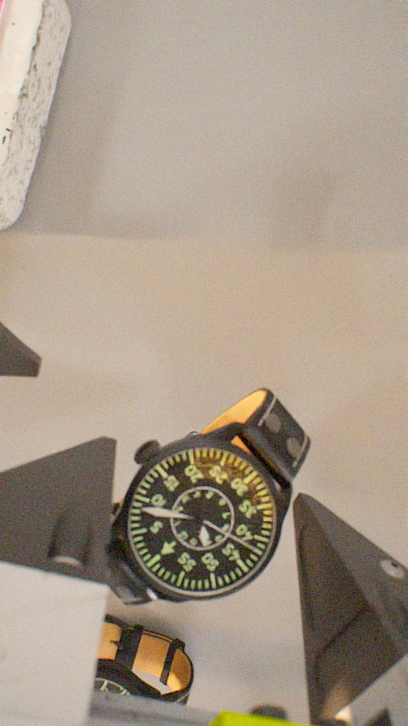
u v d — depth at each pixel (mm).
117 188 256
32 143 244
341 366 262
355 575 123
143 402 262
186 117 254
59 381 261
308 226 258
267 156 256
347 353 261
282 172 256
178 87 253
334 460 264
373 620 112
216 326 260
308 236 258
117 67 253
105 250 257
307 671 127
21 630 75
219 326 260
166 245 258
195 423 263
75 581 84
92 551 96
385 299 260
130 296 259
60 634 77
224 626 269
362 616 115
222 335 260
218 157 256
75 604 81
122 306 259
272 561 267
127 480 264
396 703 97
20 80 218
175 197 256
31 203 256
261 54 253
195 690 270
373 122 255
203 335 260
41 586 82
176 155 255
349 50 253
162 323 260
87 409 262
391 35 253
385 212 258
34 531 95
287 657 270
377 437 264
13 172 233
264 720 67
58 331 259
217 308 260
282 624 269
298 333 261
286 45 253
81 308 259
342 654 118
